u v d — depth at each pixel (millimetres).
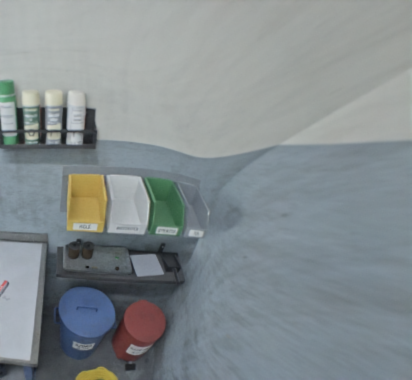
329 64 766
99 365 1750
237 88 759
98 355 1805
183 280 1194
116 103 858
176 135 867
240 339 898
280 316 817
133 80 754
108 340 1880
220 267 963
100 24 668
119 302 1792
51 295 1859
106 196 972
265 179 860
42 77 841
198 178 977
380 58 779
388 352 743
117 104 860
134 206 1102
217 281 976
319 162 805
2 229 1431
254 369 893
